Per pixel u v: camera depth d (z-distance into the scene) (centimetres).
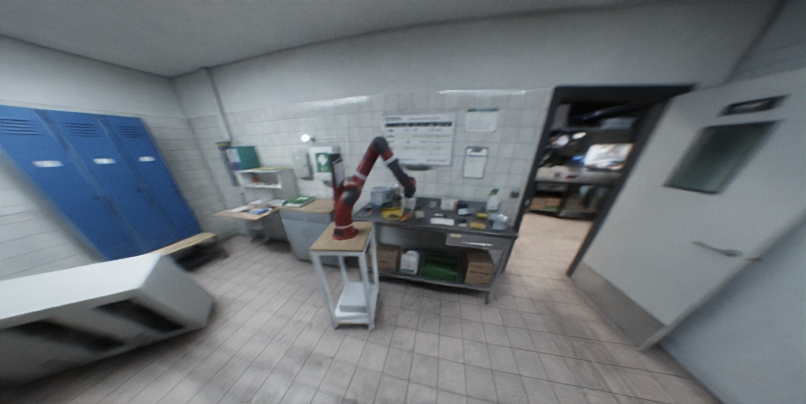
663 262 118.9
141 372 114.3
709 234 97.8
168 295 120.8
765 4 91.3
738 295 97.8
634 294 135.6
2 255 128.0
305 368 124.0
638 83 121.0
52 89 141.0
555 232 332.9
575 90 132.1
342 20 131.2
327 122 193.3
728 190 91.6
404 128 177.8
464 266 184.1
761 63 95.4
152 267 113.7
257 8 114.7
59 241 152.3
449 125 166.9
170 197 200.6
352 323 160.6
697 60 108.2
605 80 125.2
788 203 73.5
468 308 175.8
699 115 104.4
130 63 172.0
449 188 195.2
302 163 215.9
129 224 170.9
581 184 358.0
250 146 223.6
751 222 83.3
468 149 172.3
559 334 146.0
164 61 173.6
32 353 94.4
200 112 226.3
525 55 130.9
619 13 108.4
